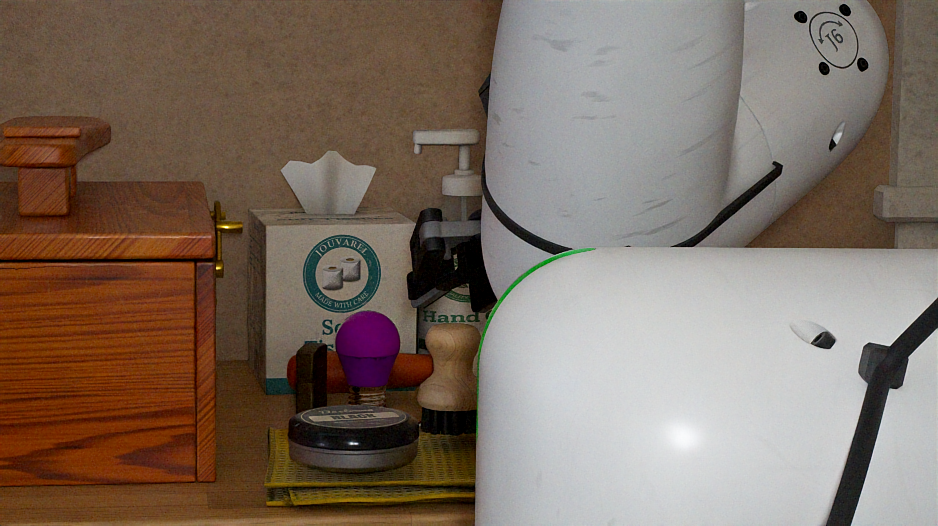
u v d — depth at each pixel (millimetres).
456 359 1291
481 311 1241
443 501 1208
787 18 936
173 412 1239
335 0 1621
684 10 784
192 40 1610
